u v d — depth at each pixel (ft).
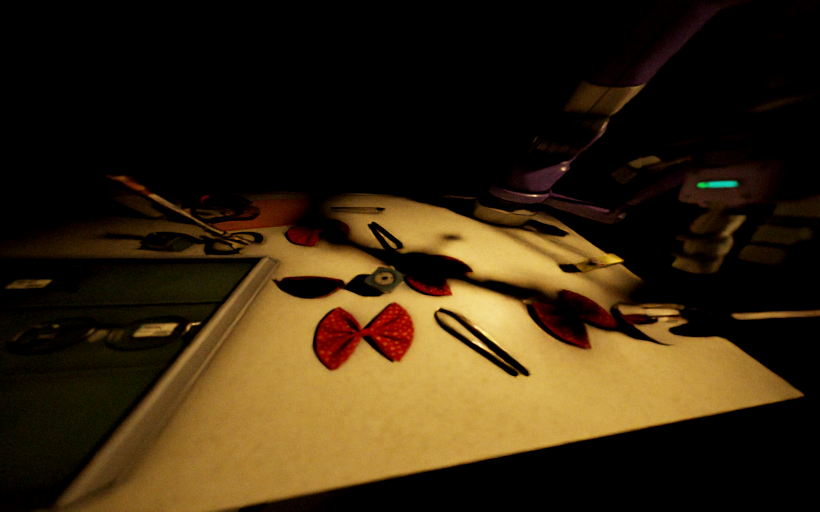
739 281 3.080
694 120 4.230
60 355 0.492
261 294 0.701
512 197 1.066
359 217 1.199
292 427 0.433
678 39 0.522
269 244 0.926
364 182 5.109
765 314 0.491
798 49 0.248
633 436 2.146
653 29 0.513
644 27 0.519
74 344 0.514
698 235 0.423
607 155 5.859
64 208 0.993
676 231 3.975
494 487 1.778
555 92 4.115
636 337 0.685
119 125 4.067
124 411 0.420
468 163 5.737
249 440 0.412
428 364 0.560
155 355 0.509
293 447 0.409
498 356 0.594
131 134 4.253
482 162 5.742
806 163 0.278
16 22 2.803
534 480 1.831
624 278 0.937
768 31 0.263
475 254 0.994
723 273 3.226
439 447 0.427
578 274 0.933
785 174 0.292
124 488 0.352
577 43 3.404
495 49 3.395
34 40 2.941
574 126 0.747
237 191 1.349
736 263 3.100
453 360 0.574
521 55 3.489
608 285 0.888
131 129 4.158
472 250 1.019
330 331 0.591
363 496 1.679
